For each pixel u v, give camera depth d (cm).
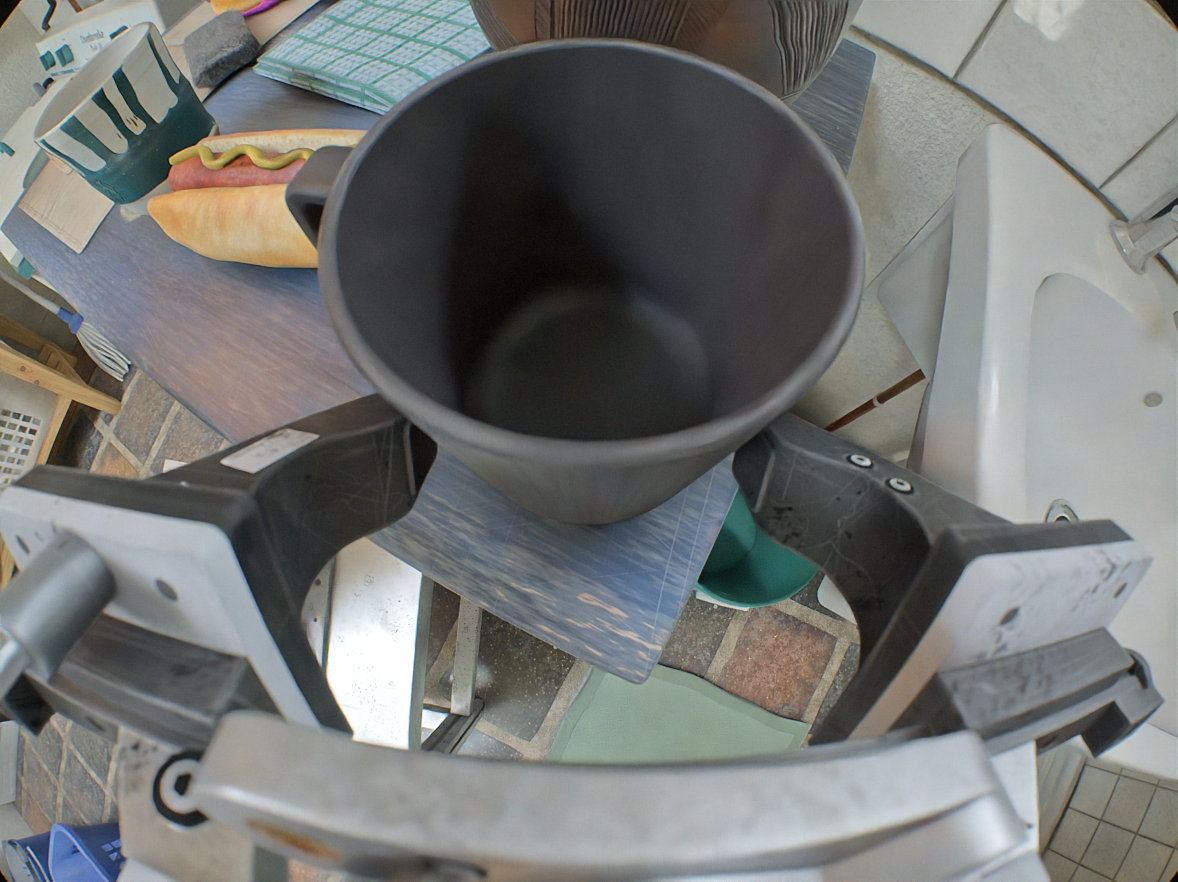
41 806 70.9
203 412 16.8
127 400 105.7
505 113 8.5
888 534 7.1
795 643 93.2
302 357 17.3
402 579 50.7
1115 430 27.2
